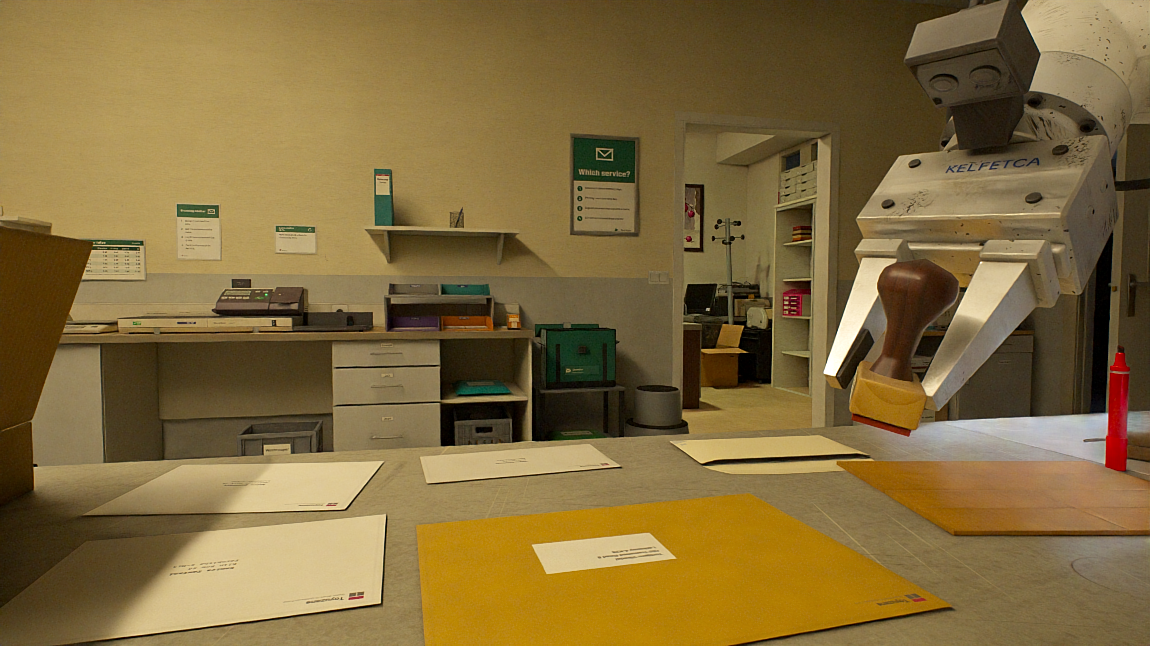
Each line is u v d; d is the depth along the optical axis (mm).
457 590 396
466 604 378
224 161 3335
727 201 7774
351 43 3449
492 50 3622
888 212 323
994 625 362
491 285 3683
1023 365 3974
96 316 3136
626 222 3844
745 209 7833
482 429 3536
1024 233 276
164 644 340
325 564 437
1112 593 402
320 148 3438
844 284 4214
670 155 3895
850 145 4175
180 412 3298
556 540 478
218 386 3333
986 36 267
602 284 3835
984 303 268
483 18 3602
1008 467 683
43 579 412
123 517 535
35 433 2662
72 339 2649
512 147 3673
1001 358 3933
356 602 383
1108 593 402
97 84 3187
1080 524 512
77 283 607
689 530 500
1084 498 578
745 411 5121
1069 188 266
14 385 558
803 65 4071
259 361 3373
